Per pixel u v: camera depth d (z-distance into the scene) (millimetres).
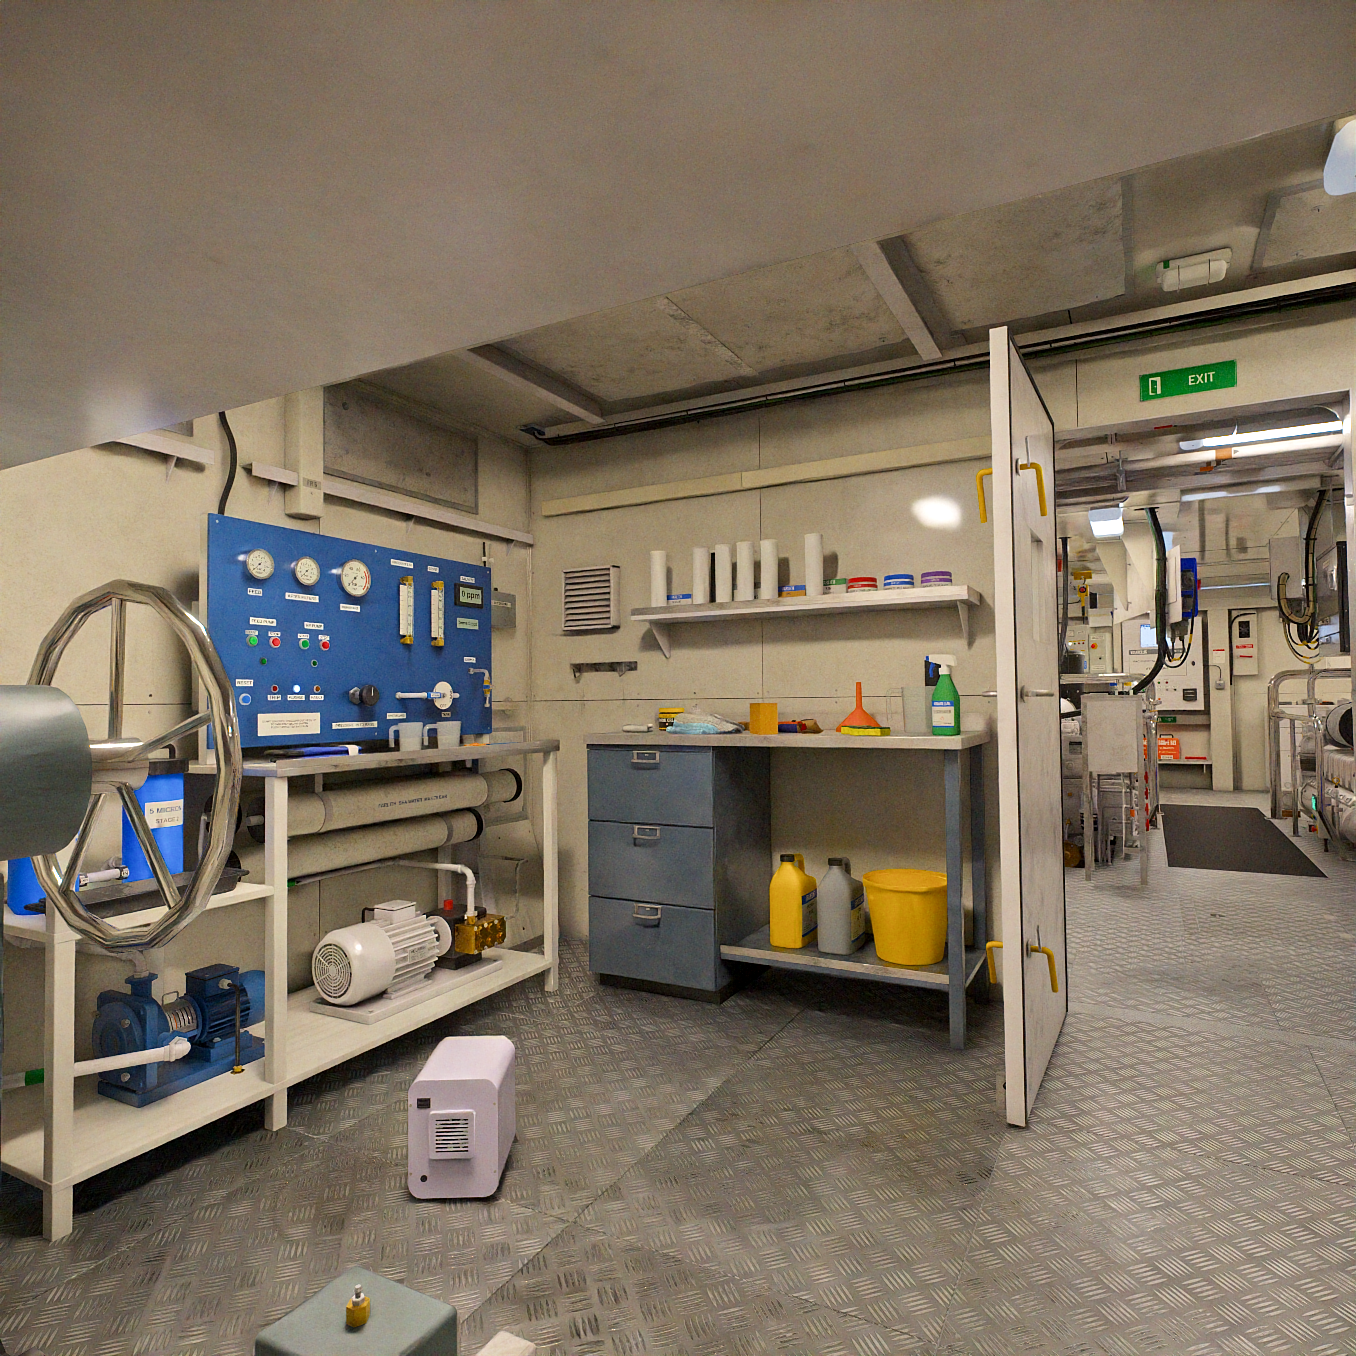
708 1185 1843
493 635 3709
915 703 3100
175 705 2484
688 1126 2099
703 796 2915
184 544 2519
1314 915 4029
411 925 2732
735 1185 1841
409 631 2904
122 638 953
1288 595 5153
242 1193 1834
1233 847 5858
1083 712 4876
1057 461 4274
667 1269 1572
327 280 277
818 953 2891
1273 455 3784
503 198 234
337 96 194
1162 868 5168
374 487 3150
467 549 3578
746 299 2443
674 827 2964
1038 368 2928
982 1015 2811
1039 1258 1591
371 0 167
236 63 183
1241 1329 1407
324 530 2952
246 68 185
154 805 2057
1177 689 9431
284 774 2132
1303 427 3471
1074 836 5820
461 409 3417
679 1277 1550
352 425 3033
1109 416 2823
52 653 1014
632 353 2818
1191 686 9369
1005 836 2090
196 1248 1649
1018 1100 2063
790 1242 1646
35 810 810
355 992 2493
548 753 3114
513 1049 2000
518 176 224
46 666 1018
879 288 2291
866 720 2991
